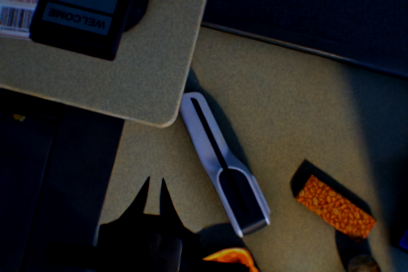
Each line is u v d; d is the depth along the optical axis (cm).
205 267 65.3
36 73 90.5
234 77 112.9
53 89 90.5
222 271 65.6
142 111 90.6
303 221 112.2
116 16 73.8
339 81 113.2
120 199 111.7
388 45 200.8
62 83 90.5
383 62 110.9
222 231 111.9
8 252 111.0
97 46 72.9
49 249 64.2
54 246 64.5
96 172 111.8
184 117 107.3
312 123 112.9
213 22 110.6
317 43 110.8
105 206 111.7
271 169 112.4
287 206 112.3
